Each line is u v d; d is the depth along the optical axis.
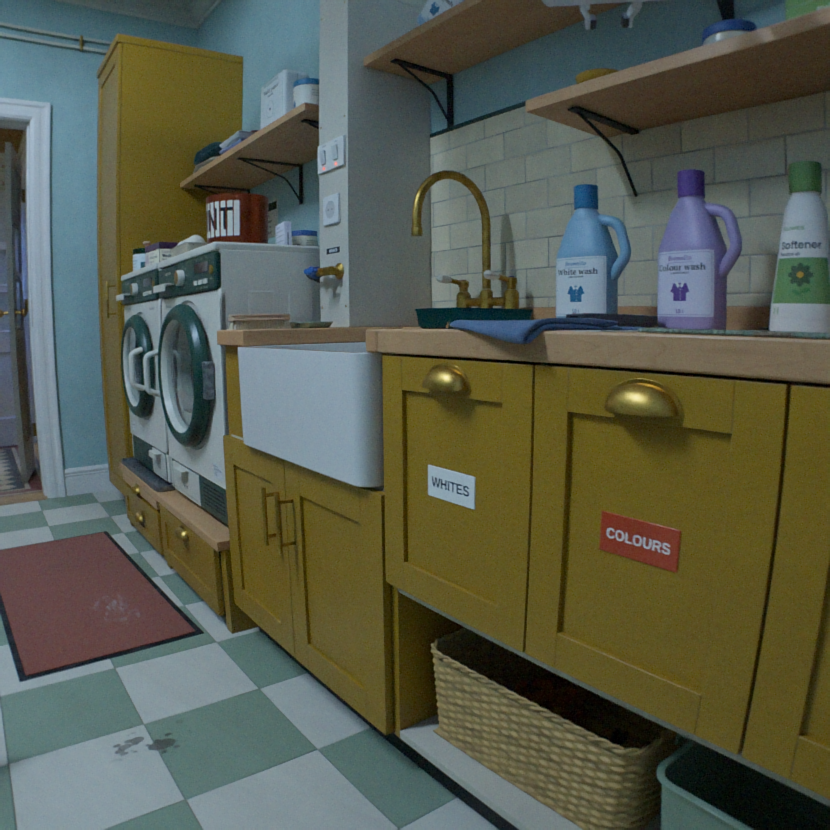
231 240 1.779
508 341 0.801
